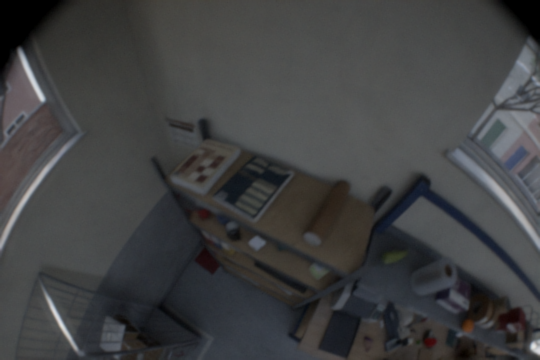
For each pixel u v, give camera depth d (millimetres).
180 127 964
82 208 714
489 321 526
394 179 641
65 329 372
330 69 423
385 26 234
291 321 2041
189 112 828
